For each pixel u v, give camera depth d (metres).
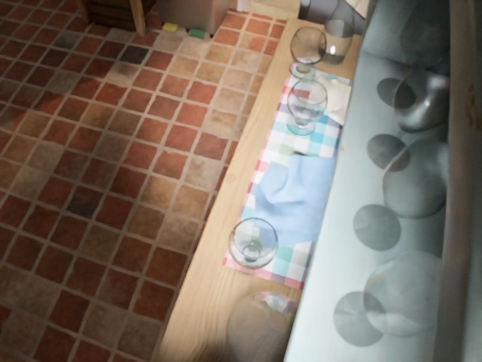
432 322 0.430
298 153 0.986
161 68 2.350
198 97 2.248
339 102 1.057
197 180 1.989
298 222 0.874
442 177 0.525
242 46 2.465
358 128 0.559
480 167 0.124
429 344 0.418
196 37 2.493
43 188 1.936
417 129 0.564
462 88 0.152
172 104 2.218
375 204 0.502
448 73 0.614
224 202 0.916
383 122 0.567
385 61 0.630
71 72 2.323
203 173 2.009
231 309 0.800
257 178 0.949
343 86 1.073
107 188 1.951
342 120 1.024
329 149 0.997
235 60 2.402
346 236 0.479
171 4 2.330
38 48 2.421
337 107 1.052
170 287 1.728
